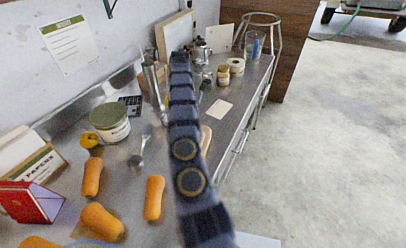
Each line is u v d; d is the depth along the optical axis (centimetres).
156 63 104.5
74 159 70.6
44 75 71.5
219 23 200.0
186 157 30.3
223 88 100.9
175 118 36.6
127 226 54.0
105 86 93.0
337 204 141.1
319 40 344.9
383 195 145.2
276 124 200.6
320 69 278.0
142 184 63.0
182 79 45.4
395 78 257.7
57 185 63.3
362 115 207.9
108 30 89.2
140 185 62.8
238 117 84.9
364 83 250.7
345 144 180.3
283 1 162.4
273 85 215.1
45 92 73.7
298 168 163.1
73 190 62.0
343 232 128.0
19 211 51.3
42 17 65.5
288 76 200.6
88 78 87.8
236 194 147.9
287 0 160.7
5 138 53.9
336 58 300.7
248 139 186.8
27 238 48.8
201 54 114.3
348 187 150.2
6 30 58.5
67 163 69.0
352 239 125.0
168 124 35.7
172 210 56.9
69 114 81.1
